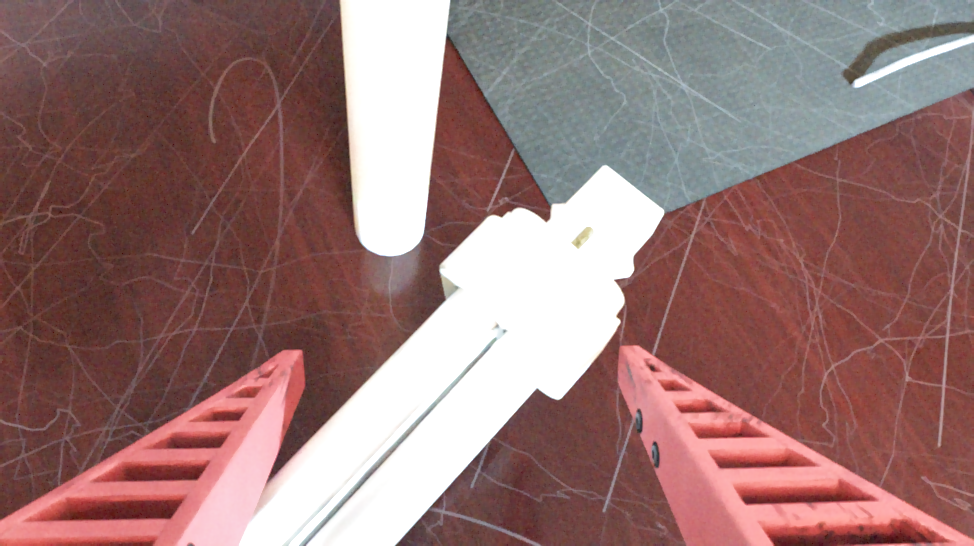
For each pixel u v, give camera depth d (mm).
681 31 284
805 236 251
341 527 123
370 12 133
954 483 218
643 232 148
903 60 288
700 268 238
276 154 233
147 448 108
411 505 126
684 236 243
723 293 235
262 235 219
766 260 244
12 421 185
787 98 276
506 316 131
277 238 220
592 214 149
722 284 237
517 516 194
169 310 204
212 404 122
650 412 128
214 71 244
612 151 251
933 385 232
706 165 255
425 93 157
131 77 238
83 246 209
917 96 288
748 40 287
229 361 201
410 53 143
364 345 209
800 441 216
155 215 217
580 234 143
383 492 125
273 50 252
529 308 131
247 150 232
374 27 136
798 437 217
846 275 246
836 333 235
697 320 229
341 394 201
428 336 135
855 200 262
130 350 198
